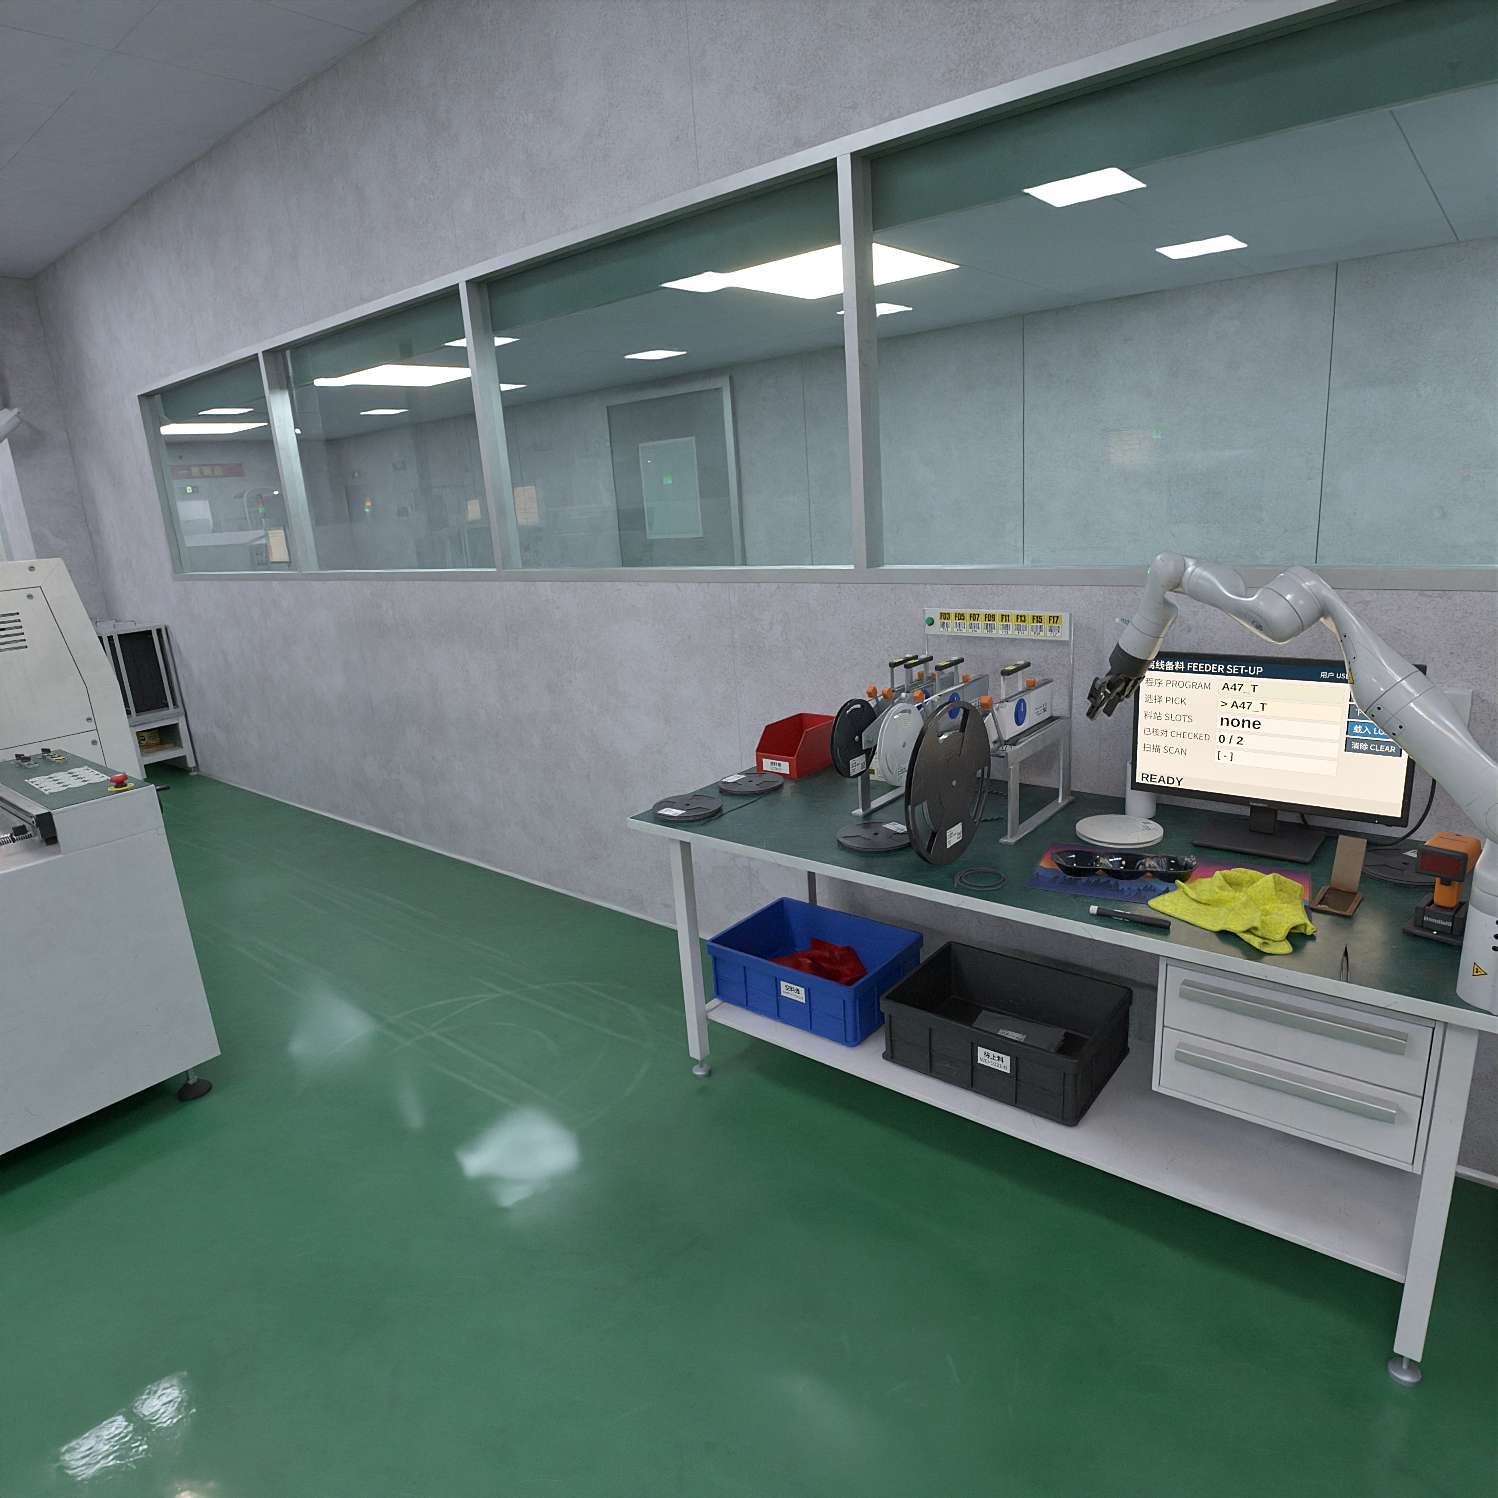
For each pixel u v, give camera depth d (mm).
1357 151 2035
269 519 7269
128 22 3106
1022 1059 2043
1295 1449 1485
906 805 1796
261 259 4203
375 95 3432
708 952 2595
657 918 3563
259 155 4013
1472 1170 2012
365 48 3403
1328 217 2612
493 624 3763
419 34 3207
